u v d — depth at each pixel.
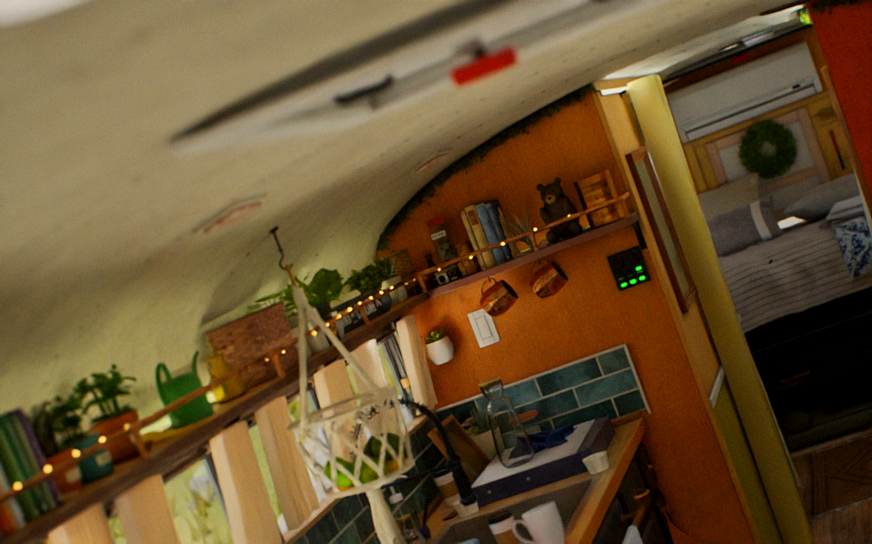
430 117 3.292
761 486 5.681
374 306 4.633
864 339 7.727
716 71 8.954
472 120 3.986
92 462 2.858
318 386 4.236
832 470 7.380
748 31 6.120
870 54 4.768
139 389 3.383
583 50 3.364
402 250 5.045
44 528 2.533
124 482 2.820
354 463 3.722
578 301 5.090
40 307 2.563
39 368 2.880
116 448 3.018
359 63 1.791
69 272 2.464
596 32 2.985
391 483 4.258
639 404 5.118
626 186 4.978
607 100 5.126
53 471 2.621
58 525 2.575
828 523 6.592
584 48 3.315
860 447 7.602
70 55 1.131
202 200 2.593
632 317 5.071
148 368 3.437
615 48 3.766
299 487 3.901
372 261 5.142
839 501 6.829
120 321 3.137
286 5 1.288
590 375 5.125
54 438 2.777
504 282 5.044
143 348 3.393
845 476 7.190
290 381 3.696
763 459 5.687
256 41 1.417
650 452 5.158
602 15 2.280
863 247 7.592
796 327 7.775
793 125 8.943
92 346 3.085
